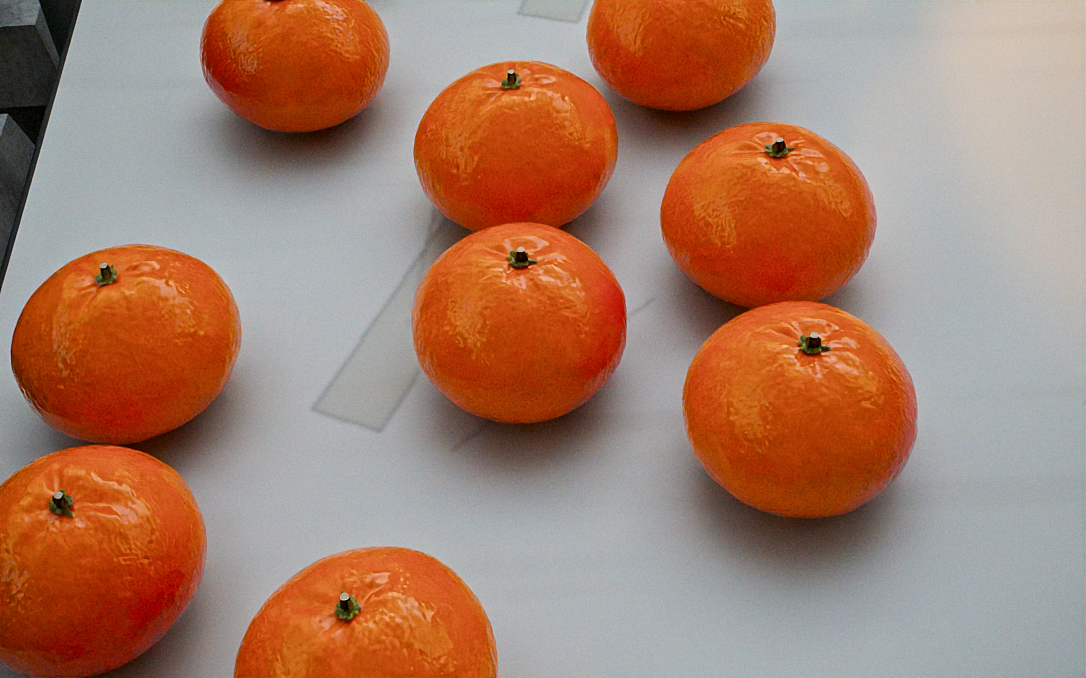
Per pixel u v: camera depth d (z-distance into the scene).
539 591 0.466
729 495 0.484
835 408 0.446
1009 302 0.529
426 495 0.491
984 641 0.446
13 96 1.172
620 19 0.578
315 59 0.575
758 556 0.469
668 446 0.498
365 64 0.585
